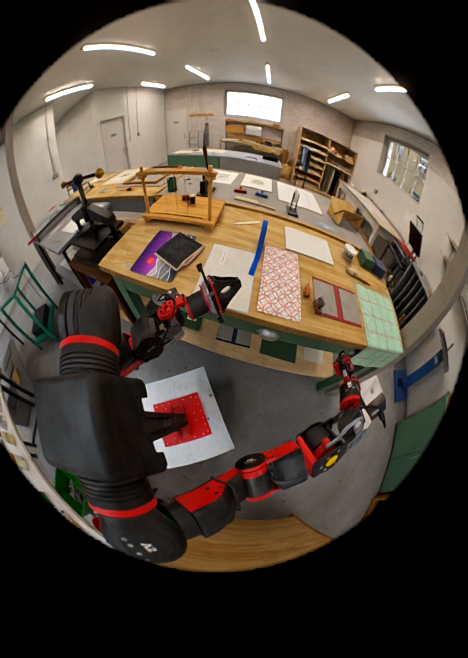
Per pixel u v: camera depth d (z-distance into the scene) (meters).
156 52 0.841
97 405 0.093
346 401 0.217
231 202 1.021
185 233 0.806
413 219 1.060
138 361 0.353
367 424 0.701
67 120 1.728
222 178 1.369
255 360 1.150
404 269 1.148
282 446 0.201
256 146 3.924
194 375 0.804
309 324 0.522
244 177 1.410
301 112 3.034
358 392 0.212
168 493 0.588
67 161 2.827
